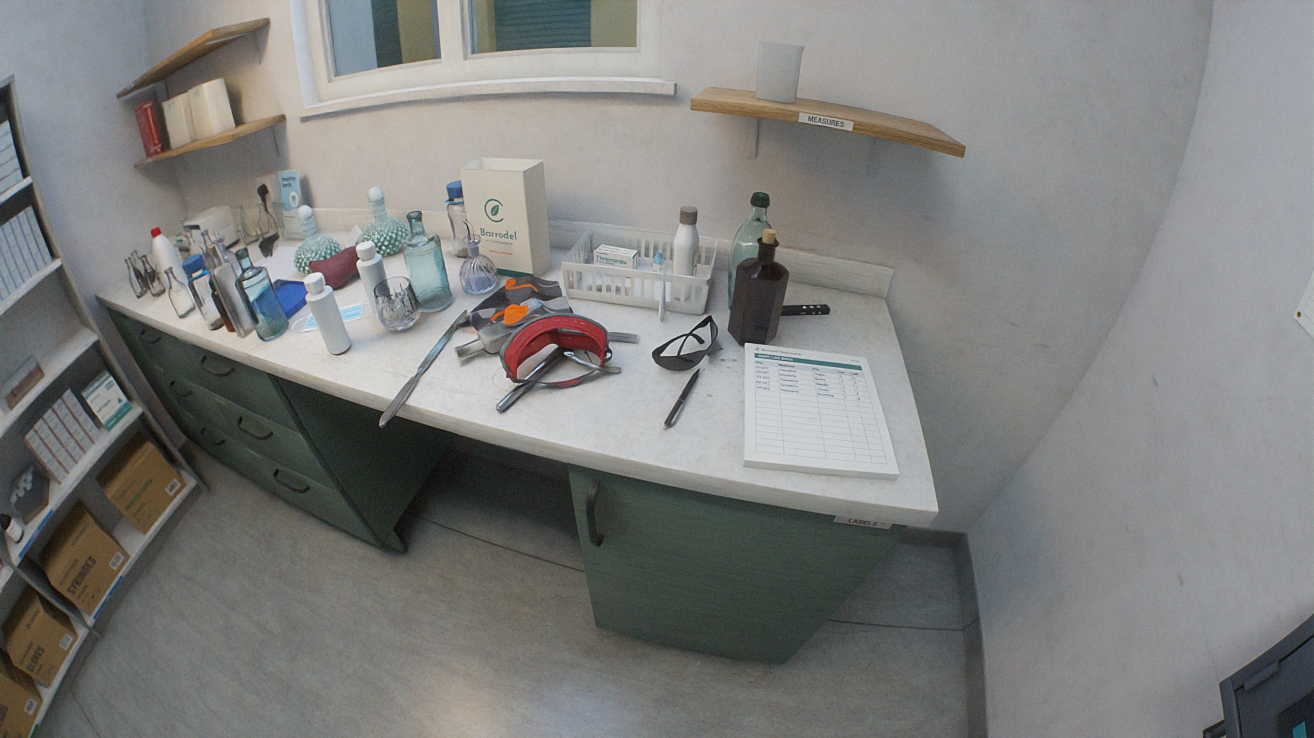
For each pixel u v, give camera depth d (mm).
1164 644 395
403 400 651
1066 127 602
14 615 451
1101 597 624
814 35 674
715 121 821
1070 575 756
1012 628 905
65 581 686
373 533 1204
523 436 619
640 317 843
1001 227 768
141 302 917
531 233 880
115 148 938
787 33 685
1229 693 138
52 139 644
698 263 999
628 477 647
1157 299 625
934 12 579
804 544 649
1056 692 632
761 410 641
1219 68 325
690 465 582
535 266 927
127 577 986
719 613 870
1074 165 636
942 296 898
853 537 613
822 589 724
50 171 679
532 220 871
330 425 1007
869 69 682
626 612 981
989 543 1169
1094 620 618
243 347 753
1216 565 343
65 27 498
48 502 690
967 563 1254
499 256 930
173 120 927
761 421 625
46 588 605
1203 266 480
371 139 1009
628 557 800
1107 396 777
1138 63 455
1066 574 772
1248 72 250
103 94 796
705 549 719
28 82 447
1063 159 639
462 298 889
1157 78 448
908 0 583
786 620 831
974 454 1124
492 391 682
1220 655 253
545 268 970
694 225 816
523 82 830
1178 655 349
